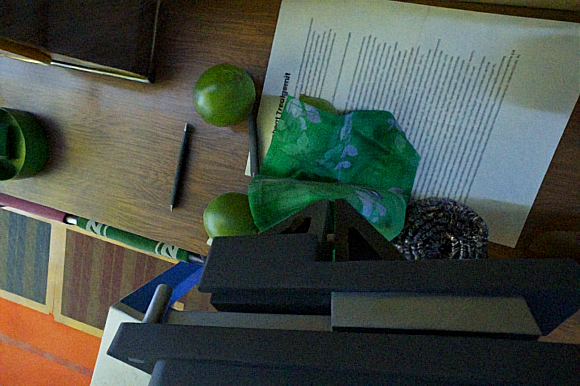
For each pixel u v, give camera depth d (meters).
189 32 0.344
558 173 0.279
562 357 0.051
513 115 0.280
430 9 0.284
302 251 0.078
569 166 0.276
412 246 0.261
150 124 0.371
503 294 0.062
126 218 0.399
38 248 1.561
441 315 0.062
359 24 0.300
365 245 0.108
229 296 0.084
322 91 0.318
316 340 0.061
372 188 0.225
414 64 0.294
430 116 0.297
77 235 1.490
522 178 0.285
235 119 0.301
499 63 0.277
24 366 1.702
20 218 1.562
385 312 0.065
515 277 0.061
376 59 0.301
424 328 0.061
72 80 0.389
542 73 0.271
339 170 0.309
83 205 0.413
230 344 0.065
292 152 0.277
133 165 0.385
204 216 0.317
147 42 0.329
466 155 0.294
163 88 0.361
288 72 0.323
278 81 0.327
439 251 0.259
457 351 0.055
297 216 0.111
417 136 0.302
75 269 1.523
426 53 0.290
